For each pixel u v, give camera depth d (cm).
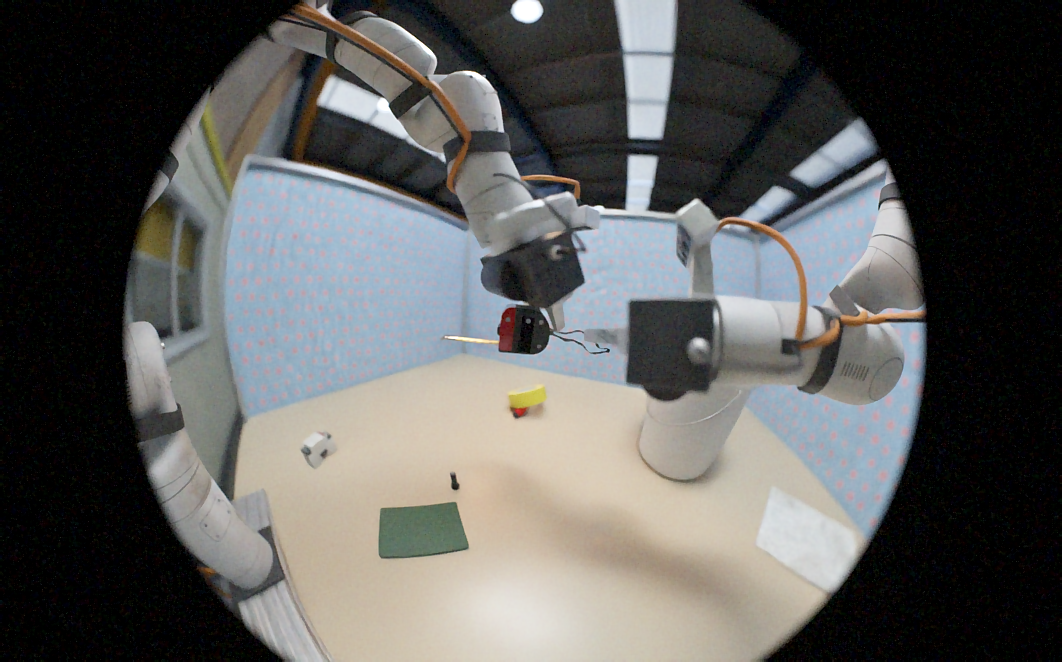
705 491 23.0
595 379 94.5
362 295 62.5
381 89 5.5
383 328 74.5
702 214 8.3
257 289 22.2
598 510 26.2
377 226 60.9
